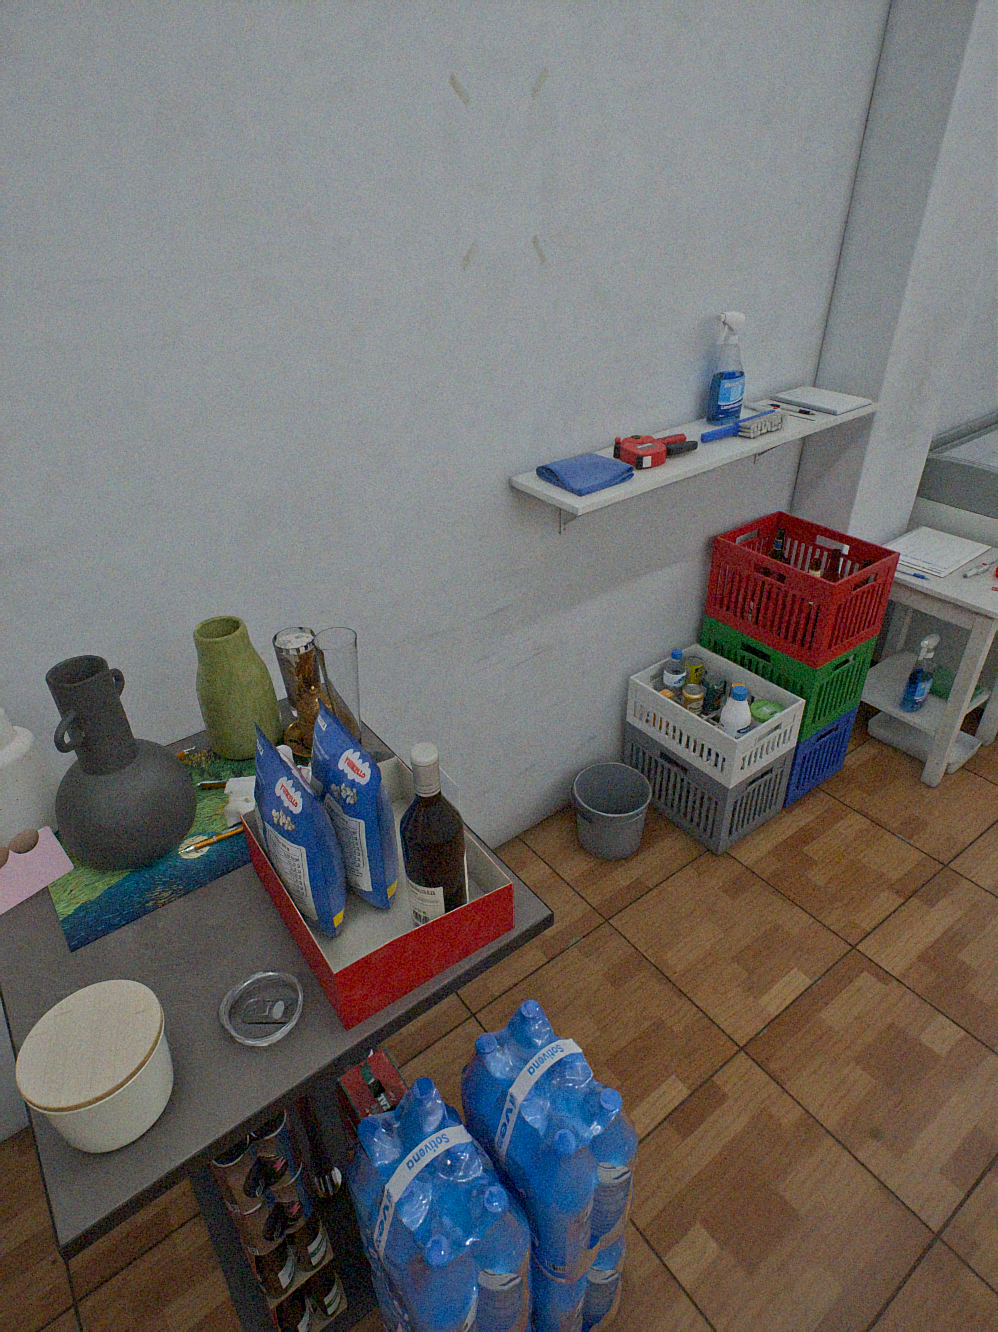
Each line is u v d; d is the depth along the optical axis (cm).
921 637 288.6
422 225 146.0
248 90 121.5
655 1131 173.0
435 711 201.1
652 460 183.5
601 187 165.7
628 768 241.0
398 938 90.5
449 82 138.6
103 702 103.7
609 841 231.3
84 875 113.4
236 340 134.9
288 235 133.0
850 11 186.6
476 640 199.2
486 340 164.2
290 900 95.4
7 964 102.0
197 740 138.5
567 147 157.2
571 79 151.9
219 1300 151.5
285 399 144.1
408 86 134.9
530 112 149.7
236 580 153.1
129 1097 79.2
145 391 129.8
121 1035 80.8
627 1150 125.6
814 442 245.6
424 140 140.0
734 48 171.4
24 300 115.7
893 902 221.2
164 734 157.9
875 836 241.6
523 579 200.1
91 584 137.4
